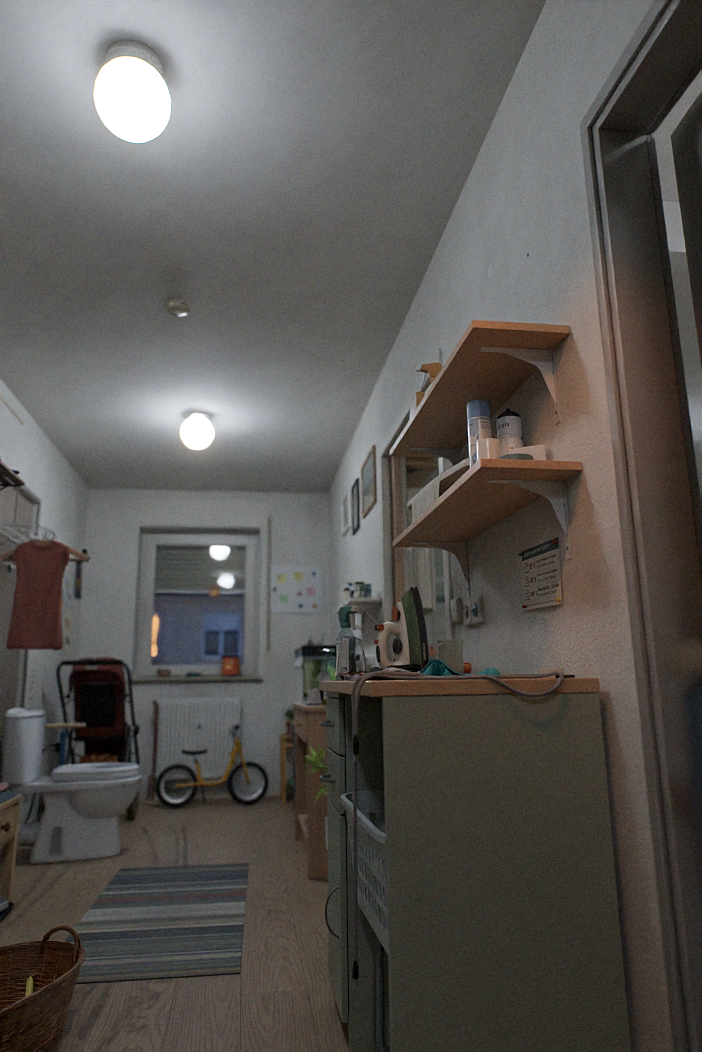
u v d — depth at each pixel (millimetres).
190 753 5083
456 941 1197
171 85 1893
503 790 1264
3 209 2377
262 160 2170
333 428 4494
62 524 4983
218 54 1801
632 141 1411
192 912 2718
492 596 1965
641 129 1407
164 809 4950
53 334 3233
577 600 1460
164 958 2269
